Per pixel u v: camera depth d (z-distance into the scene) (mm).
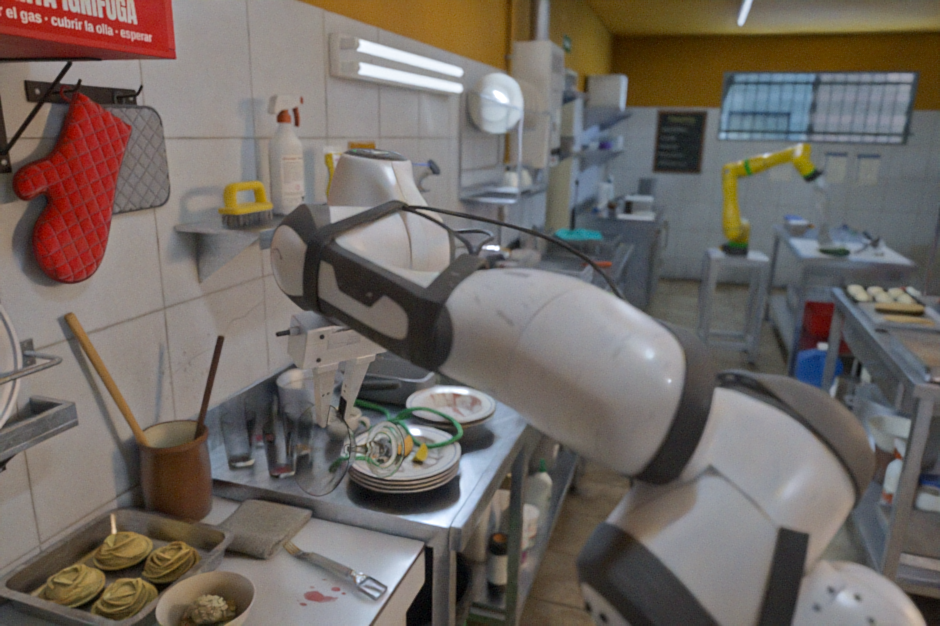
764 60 6905
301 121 1730
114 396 1191
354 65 1812
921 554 2223
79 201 1075
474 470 1446
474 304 482
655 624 379
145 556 1171
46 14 719
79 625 1002
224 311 1516
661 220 6048
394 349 518
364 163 680
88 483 1205
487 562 2091
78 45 762
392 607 1135
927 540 2393
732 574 385
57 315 1110
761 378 436
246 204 1402
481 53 3064
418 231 647
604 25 6475
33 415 1075
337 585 1133
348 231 603
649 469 406
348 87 1940
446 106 2699
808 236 5145
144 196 1239
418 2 2353
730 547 388
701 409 397
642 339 414
